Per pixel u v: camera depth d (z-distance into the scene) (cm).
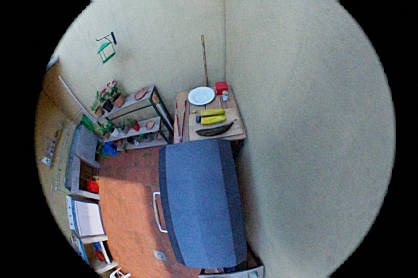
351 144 7.2
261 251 42.3
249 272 26.4
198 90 97.5
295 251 13.1
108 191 121.4
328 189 12.2
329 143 13.9
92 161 118.5
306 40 10.9
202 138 77.1
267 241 38.6
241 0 21.4
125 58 65.1
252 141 69.6
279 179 38.4
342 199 6.7
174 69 100.6
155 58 81.6
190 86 125.9
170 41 69.9
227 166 58.7
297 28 10.8
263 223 50.5
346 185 6.9
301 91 21.2
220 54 93.4
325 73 10.7
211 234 39.3
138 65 80.6
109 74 69.3
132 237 84.1
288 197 30.1
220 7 43.7
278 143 38.8
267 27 21.5
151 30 51.5
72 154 63.2
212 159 58.4
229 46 73.1
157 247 84.5
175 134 81.3
